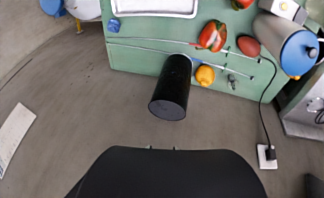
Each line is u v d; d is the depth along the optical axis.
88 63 0.568
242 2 0.188
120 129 0.354
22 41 0.582
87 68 0.540
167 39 0.381
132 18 0.348
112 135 0.339
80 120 0.359
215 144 0.337
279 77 0.345
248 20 0.261
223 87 0.465
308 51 0.110
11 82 0.458
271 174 0.259
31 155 0.249
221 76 0.431
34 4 0.539
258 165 0.285
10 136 0.259
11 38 0.468
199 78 0.393
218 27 0.264
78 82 0.474
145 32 0.378
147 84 0.484
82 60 0.588
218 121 0.390
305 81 0.282
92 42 0.740
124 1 0.304
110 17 0.354
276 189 0.223
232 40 0.323
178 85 0.316
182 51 0.401
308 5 0.132
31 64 0.581
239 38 0.291
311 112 0.303
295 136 0.331
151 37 0.388
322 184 0.127
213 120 0.392
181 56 0.386
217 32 0.267
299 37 0.115
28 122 0.313
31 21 0.592
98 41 0.748
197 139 0.347
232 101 0.454
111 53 0.471
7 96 0.384
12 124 0.291
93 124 0.355
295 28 0.120
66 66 0.552
